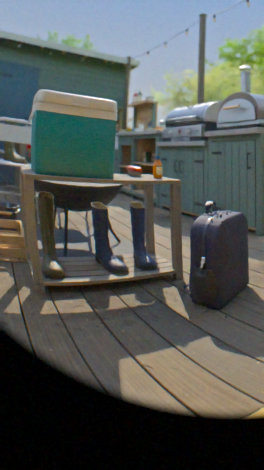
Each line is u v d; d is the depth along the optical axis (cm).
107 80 600.2
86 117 117.4
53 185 134.6
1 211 129.9
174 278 123.6
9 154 190.8
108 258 115.2
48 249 100.1
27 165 186.9
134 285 110.0
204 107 297.2
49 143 104.2
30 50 496.8
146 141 406.7
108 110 124.8
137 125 513.7
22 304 65.9
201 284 95.1
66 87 536.7
